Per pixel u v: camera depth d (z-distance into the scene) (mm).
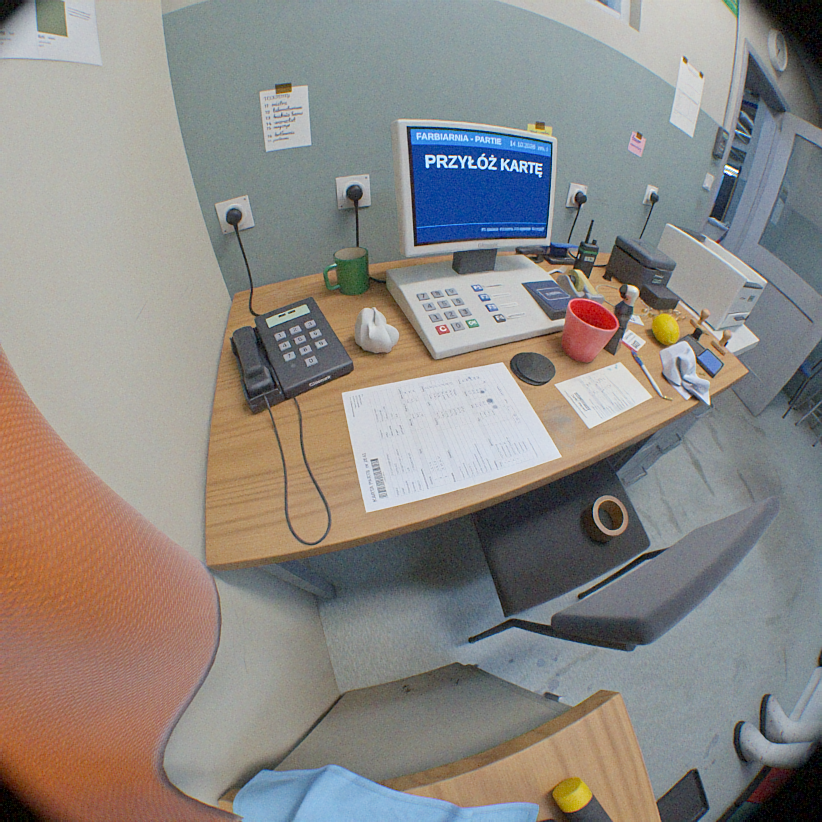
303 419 482
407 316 633
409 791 137
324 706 544
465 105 540
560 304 602
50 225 146
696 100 450
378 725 361
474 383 524
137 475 271
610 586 385
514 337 580
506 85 500
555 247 863
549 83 493
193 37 260
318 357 526
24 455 70
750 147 970
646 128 585
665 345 608
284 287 760
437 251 580
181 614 119
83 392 205
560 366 552
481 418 476
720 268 613
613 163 698
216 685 248
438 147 444
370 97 492
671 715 471
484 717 286
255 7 253
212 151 484
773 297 988
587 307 548
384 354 575
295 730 356
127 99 209
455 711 346
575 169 712
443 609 893
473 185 507
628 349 591
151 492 290
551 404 492
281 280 796
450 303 607
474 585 940
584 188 765
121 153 238
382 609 899
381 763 215
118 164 237
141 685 85
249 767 194
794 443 1123
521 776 136
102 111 169
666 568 312
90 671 58
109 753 50
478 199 528
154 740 83
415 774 165
